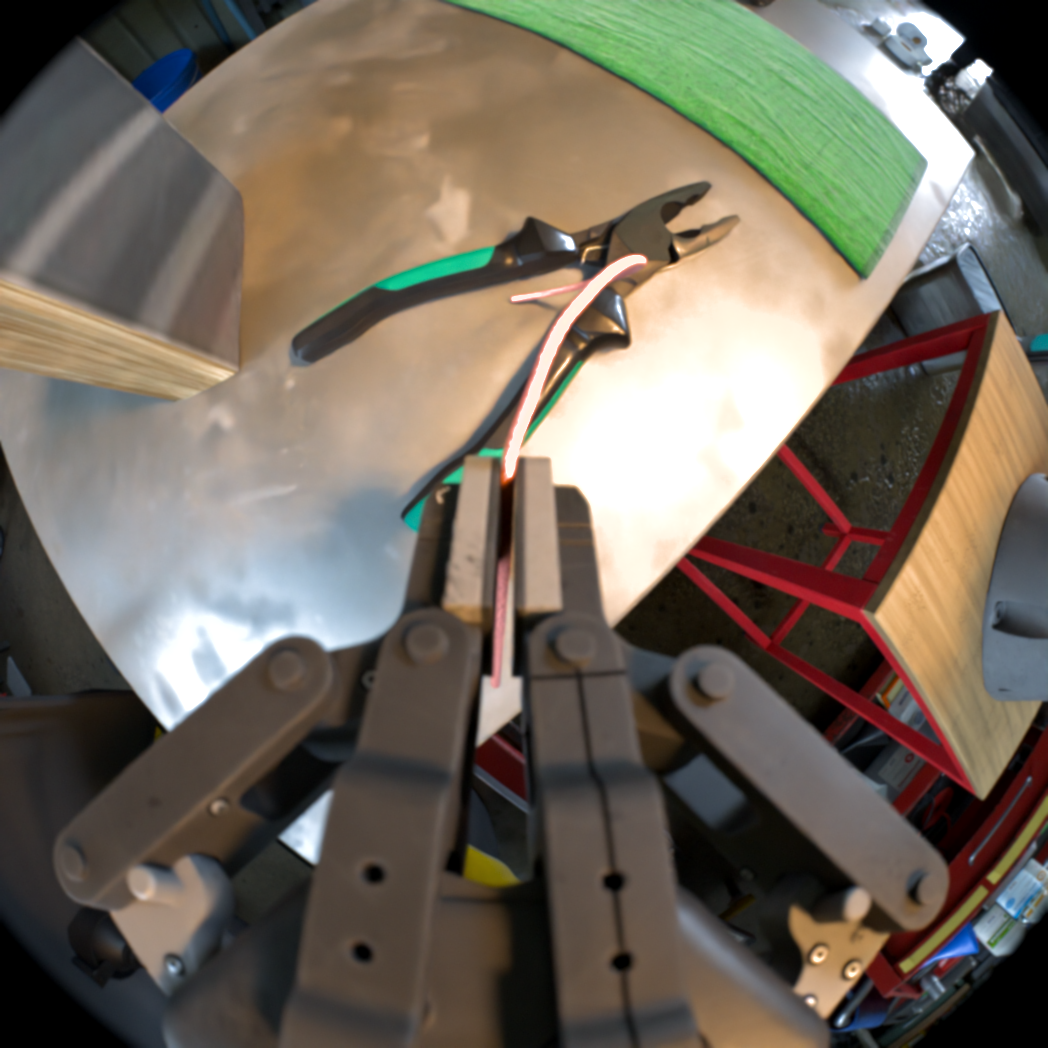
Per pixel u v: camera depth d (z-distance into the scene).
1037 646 0.200
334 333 0.167
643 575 0.194
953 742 0.276
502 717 0.197
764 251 0.184
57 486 0.182
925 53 0.776
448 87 0.173
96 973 0.132
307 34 0.162
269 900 1.125
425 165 0.177
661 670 0.063
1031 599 0.212
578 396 0.188
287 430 0.186
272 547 0.189
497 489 0.083
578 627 0.062
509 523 0.094
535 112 0.176
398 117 0.174
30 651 1.034
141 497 0.185
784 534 1.064
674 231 0.183
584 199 0.181
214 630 0.191
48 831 0.186
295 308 0.181
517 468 0.087
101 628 0.189
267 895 1.123
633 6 0.161
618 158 0.179
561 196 0.180
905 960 0.291
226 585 0.190
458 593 0.067
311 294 0.181
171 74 0.623
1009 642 0.232
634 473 0.191
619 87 0.174
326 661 0.057
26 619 1.024
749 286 0.185
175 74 0.632
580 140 0.178
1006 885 0.269
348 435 0.187
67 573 0.186
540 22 0.164
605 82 0.174
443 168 0.178
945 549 0.256
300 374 0.184
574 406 0.188
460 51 0.170
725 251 0.184
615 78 0.174
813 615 1.084
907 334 1.020
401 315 0.183
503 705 0.197
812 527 1.065
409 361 0.185
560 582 0.074
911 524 0.272
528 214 0.181
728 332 0.187
